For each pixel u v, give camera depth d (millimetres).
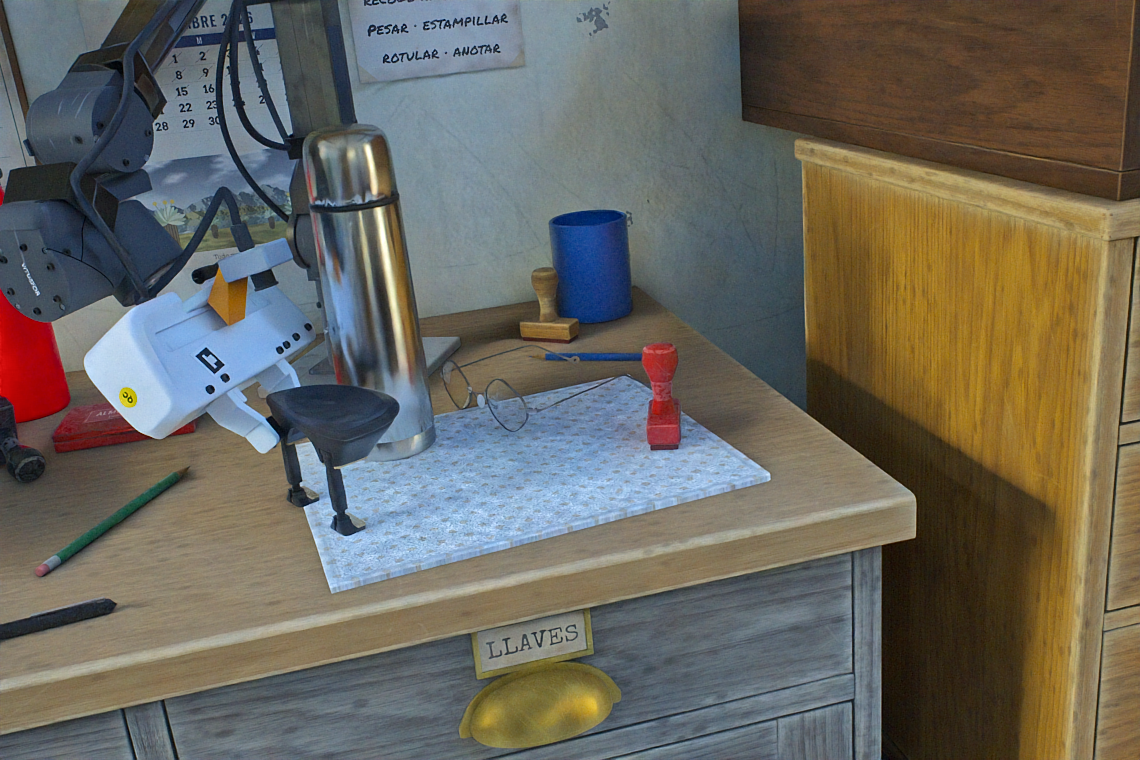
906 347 946
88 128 690
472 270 1225
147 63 745
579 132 1207
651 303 1192
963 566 915
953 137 847
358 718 676
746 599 720
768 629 731
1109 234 675
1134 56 659
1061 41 713
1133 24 653
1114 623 786
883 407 1005
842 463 764
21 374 993
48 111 703
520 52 1162
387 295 792
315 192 771
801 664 747
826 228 1057
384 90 1143
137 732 643
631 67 1199
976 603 905
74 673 607
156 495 818
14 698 602
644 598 700
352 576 667
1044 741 843
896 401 979
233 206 723
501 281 1237
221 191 720
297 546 720
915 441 958
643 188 1244
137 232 735
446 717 691
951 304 867
